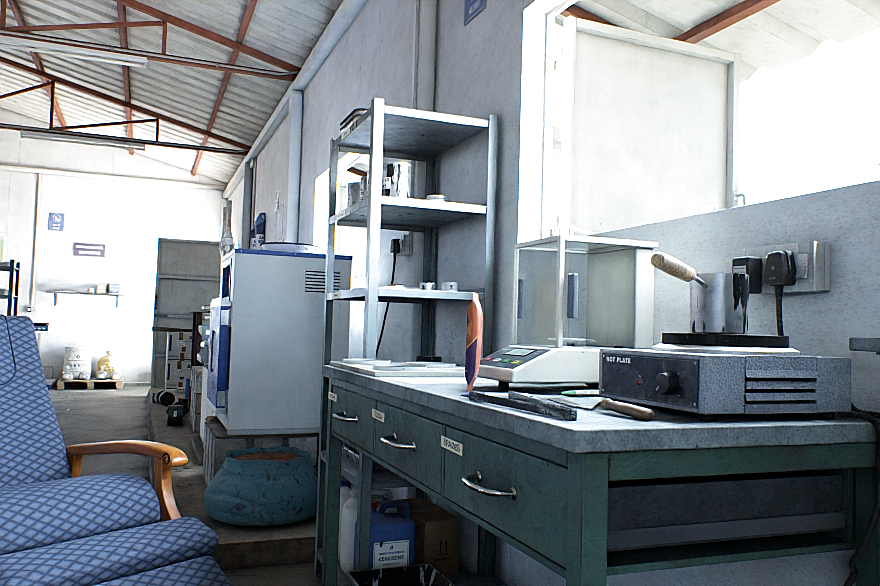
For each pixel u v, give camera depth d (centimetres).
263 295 374.7
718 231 159.7
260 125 816.9
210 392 401.4
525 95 248.7
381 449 179.2
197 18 580.3
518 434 110.0
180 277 977.4
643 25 284.2
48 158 1065.8
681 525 107.6
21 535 189.0
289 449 358.3
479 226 274.7
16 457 240.2
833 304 132.4
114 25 560.0
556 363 148.3
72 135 818.2
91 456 528.0
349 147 302.8
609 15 283.1
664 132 268.7
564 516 101.7
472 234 280.3
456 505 136.0
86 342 1075.4
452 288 261.6
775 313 144.4
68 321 1067.8
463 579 240.8
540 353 149.3
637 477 100.3
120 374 1069.1
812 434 110.7
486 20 277.3
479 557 252.0
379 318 386.0
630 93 263.2
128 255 1099.8
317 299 384.7
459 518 279.6
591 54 257.1
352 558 261.4
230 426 366.7
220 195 1150.8
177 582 181.7
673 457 102.5
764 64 288.8
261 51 610.4
